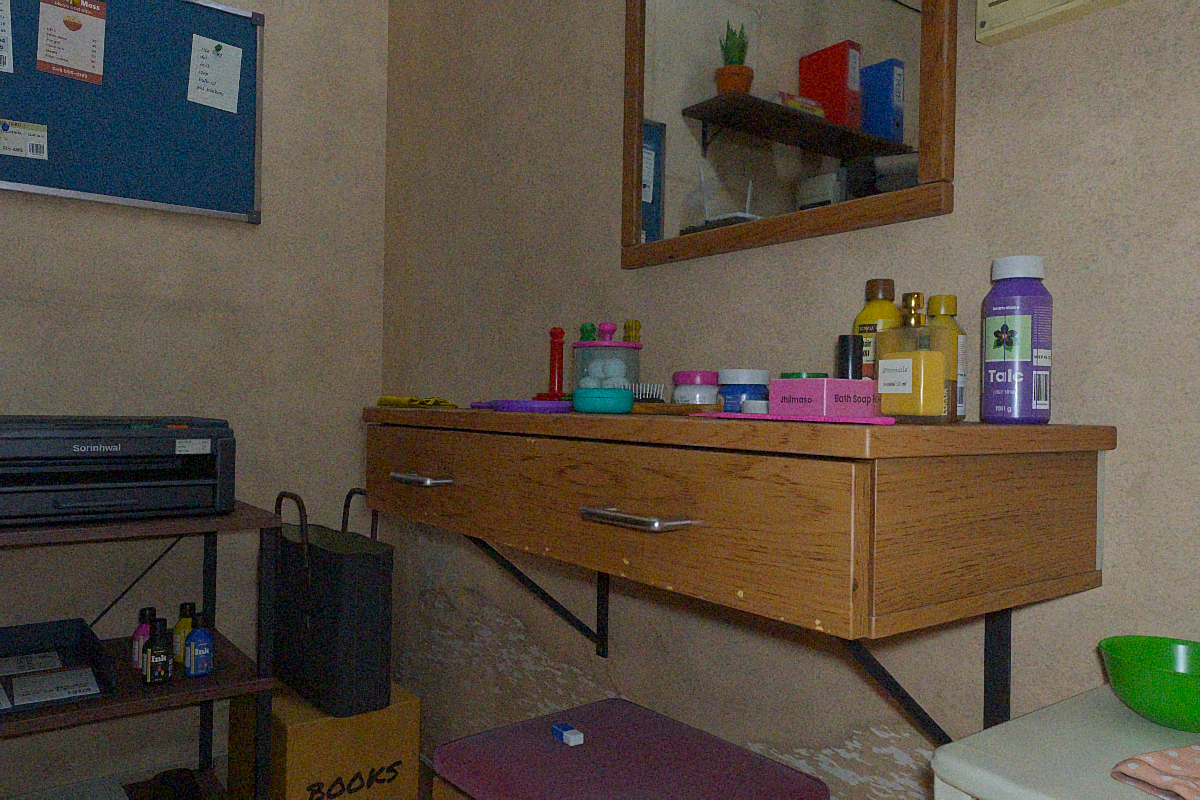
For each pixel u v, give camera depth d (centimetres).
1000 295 72.8
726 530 63.2
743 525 61.9
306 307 186.0
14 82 154.1
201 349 173.7
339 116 189.9
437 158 175.7
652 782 87.7
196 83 171.5
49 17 157.0
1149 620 71.6
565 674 137.1
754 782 88.0
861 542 55.1
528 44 149.0
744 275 108.0
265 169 180.8
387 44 196.3
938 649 86.4
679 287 117.5
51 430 127.1
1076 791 49.4
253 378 179.6
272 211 181.7
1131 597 72.6
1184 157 70.2
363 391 193.6
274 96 181.8
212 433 140.0
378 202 195.3
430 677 174.2
